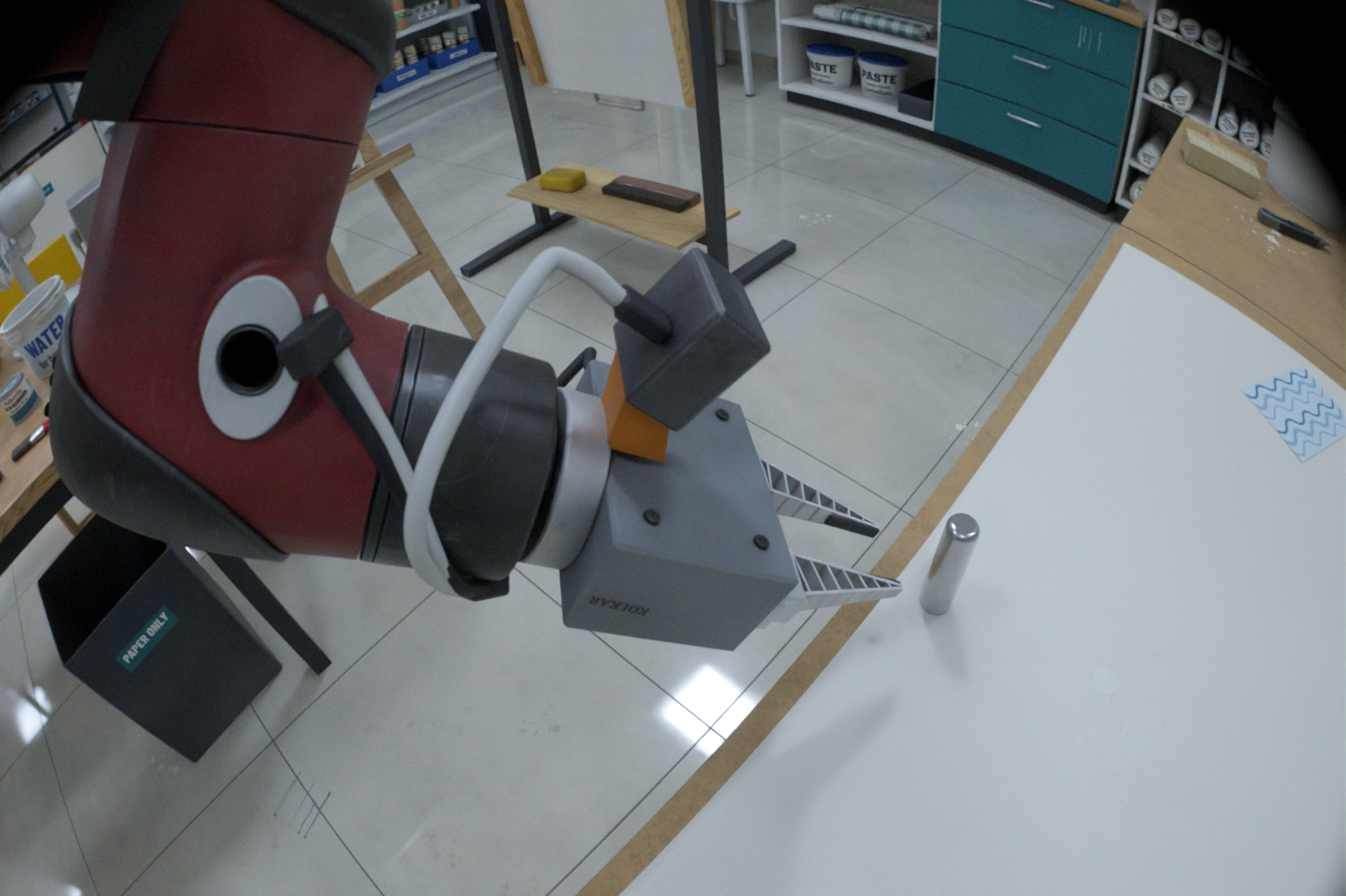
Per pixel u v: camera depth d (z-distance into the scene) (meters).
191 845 1.130
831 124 2.601
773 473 0.324
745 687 1.222
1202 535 0.369
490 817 1.136
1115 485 0.399
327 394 0.169
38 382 0.808
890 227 2.033
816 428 1.544
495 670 1.293
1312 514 0.363
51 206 2.484
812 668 0.358
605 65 1.545
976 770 0.314
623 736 1.196
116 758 1.251
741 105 2.799
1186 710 0.308
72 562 1.075
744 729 0.344
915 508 1.394
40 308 0.719
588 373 0.275
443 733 1.231
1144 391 0.446
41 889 1.063
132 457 0.162
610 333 1.814
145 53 0.099
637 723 1.207
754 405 1.603
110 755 1.256
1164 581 0.355
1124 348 0.476
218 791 1.195
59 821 1.163
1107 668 0.331
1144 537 0.374
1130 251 0.565
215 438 0.172
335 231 2.499
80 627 1.114
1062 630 0.349
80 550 1.083
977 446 0.429
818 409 1.577
